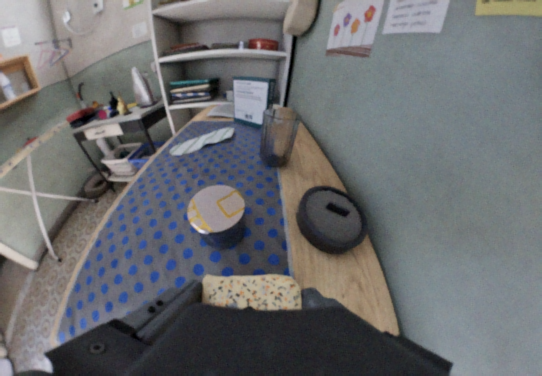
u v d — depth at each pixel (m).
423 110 0.086
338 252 0.144
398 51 0.091
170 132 1.224
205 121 0.447
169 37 0.538
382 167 0.159
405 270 0.102
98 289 0.087
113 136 1.178
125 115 0.610
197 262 0.137
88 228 0.808
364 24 0.124
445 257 0.061
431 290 0.063
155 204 0.187
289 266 0.140
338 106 0.263
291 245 0.160
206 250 0.148
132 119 0.602
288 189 0.228
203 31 0.622
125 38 0.533
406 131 0.114
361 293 0.114
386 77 0.125
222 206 0.135
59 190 0.723
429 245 0.081
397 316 0.088
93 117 0.680
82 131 0.617
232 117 0.485
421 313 0.063
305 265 0.142
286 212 0.195
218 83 0.892
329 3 0.188
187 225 0.168
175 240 0.151
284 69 0.634
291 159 0.295
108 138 1.186
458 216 0.056
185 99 0.763
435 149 0.080
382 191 0.158
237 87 0.355
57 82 0.455
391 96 0.126
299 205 0.182
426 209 0.091
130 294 0.097
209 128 0.399
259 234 0.168
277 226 0.177
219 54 0.592
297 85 0.558
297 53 0.518
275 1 0.361
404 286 0.096
